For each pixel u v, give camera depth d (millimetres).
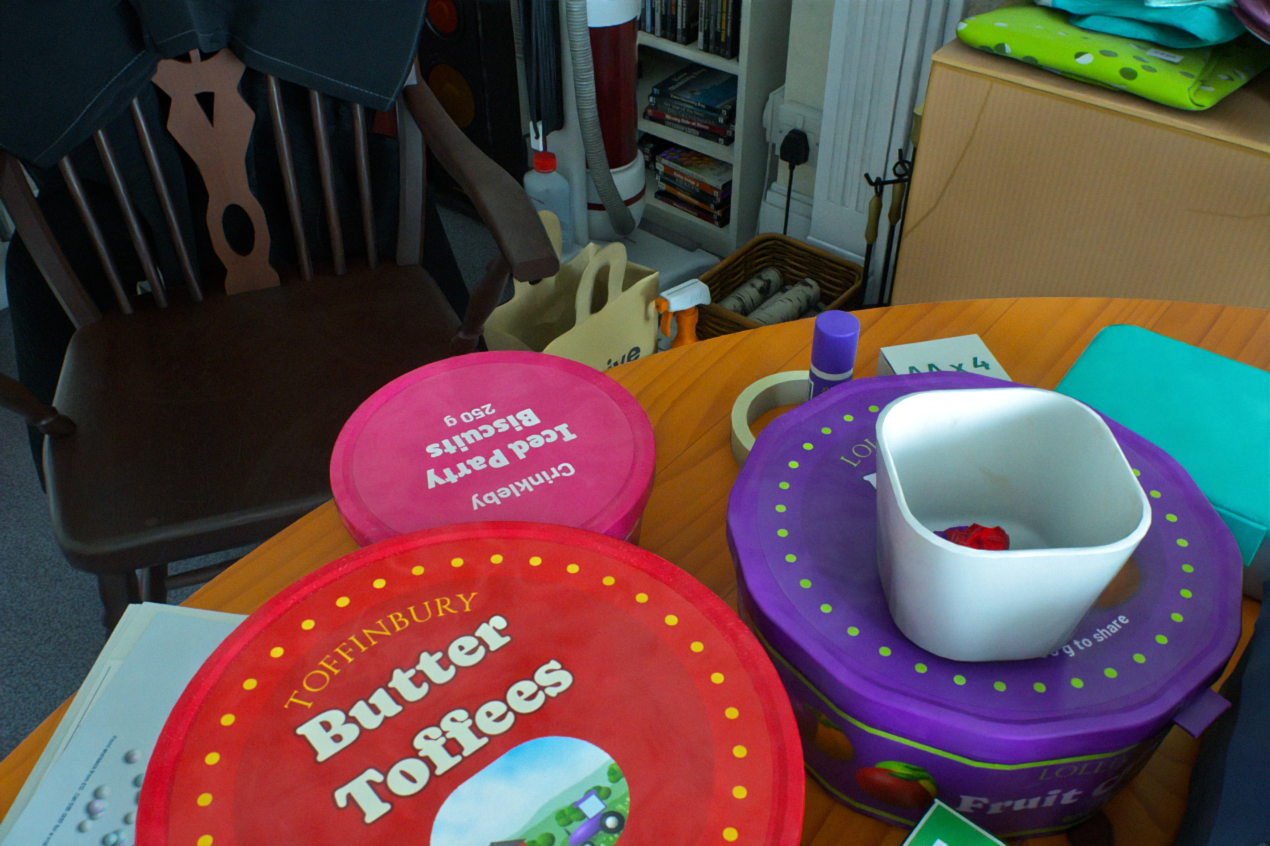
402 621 455
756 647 444
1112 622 458
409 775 403
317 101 1267
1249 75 1076
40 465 1491
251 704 426
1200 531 495
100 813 495
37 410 1115
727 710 424
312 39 1215
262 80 1307
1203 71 1071
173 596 1587
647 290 1706
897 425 453
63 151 1173
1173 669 441
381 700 427
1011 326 767
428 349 1267
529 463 575
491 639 448
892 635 453
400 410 606
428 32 2117
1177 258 1102
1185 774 514
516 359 638
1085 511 446
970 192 1201
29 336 1361
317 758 409
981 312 779
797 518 502
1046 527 473
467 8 2018
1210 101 1031
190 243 1330
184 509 1080
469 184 1153
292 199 1311
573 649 445
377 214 1462
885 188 1774
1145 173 1078
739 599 529
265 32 1169
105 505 1086
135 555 1057
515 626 453
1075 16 1128
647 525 630
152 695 543
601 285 1799
